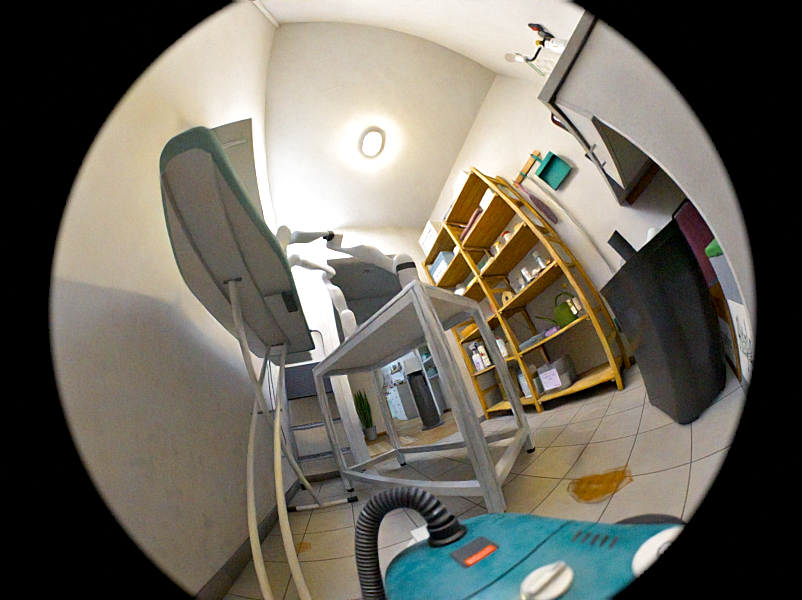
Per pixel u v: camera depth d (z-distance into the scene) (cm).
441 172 196.2
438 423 226.7
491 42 33.1
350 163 159.0
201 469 24.1
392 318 67.7
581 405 74.0
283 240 73.0
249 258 40.5
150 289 22.2
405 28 38.8
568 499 23.6
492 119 119.1
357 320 369.4
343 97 96.0
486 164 148.4
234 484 34.7
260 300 55.7
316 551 27.2
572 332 110.1
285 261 47.2
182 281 37.2
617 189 46.8
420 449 102.0
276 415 48.8
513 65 51.8
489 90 102.4
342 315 125.9
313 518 49.6
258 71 37.3
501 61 53.9
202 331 47.8
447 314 93.0
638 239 54.4
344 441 124.5
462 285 207.5
